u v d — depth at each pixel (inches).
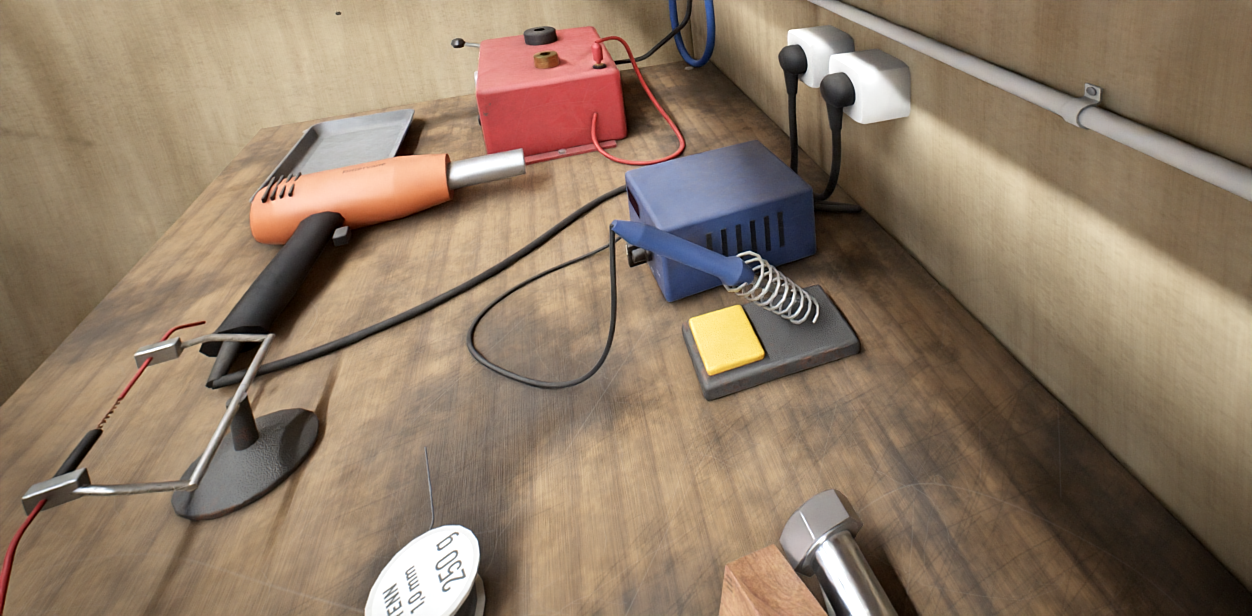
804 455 18.41
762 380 20.39
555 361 21.85
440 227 29.65
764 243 24.37
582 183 32.35
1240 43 13.07
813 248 25.36
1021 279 20.35
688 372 21.04
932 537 16.57
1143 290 16.38
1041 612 15.32
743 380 20.16
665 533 16.88
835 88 23.70
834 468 18.06
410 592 15.19
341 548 17.38
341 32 46.33
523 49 39.76
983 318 22.62
